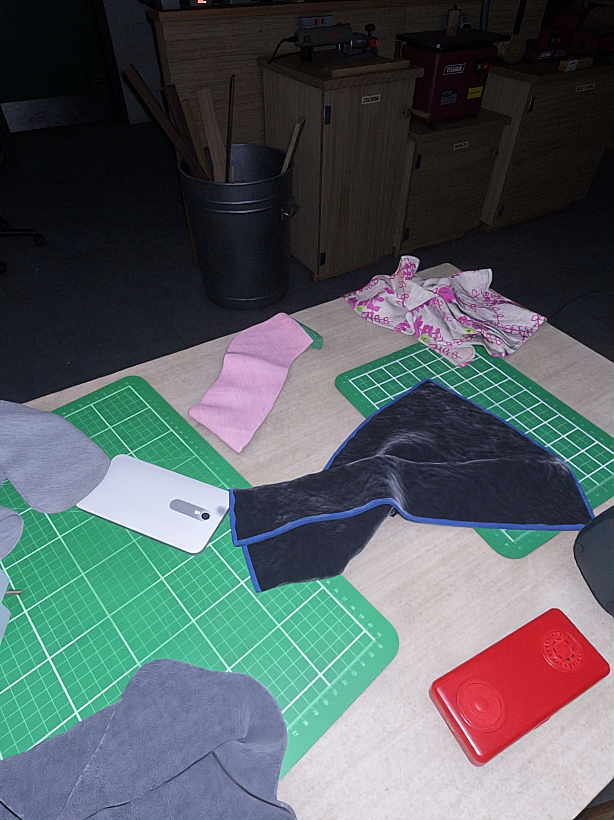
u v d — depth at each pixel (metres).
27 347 2.003
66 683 0.373
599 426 0.573
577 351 0.673
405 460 0.514
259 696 0.352
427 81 2.082
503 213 2.643
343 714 0.362
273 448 0.545
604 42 2.461
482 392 0.609
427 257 2.571
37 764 0.322
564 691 0.360
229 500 0.477
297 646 0.394
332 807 0.324
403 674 0.382
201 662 0.385
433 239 2.538
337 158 1.960
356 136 1.945
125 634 0.399
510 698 0.356
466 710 0.350
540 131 2.412
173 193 3.146
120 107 4.081
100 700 0.365
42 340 2.037
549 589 0.432
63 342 2.028
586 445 0.548
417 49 2.067
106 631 0.401
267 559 0.438
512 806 0.325
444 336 0.681
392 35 2.276
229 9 1.871
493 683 0.363
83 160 3.563
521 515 0.479
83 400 0.593
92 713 0.359
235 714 0.334
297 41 1.902
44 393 1.809
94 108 4.145
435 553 0.456
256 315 2.179
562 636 0.387
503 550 0.455
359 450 0.539
